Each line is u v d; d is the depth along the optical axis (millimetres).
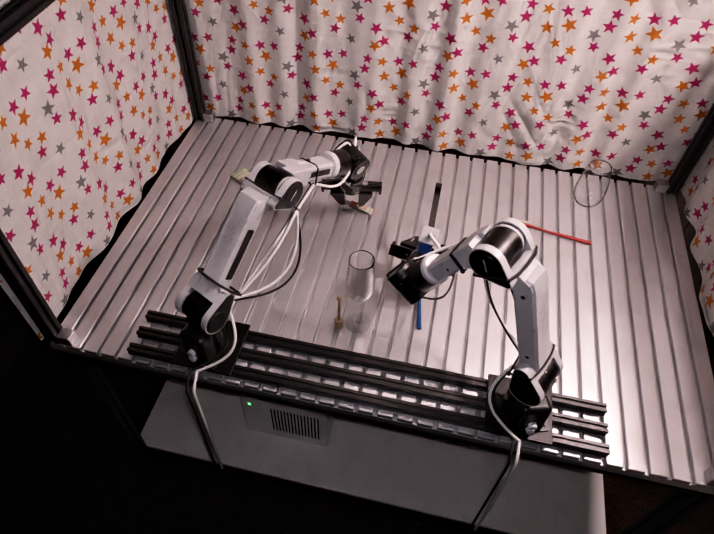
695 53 1352
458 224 1515
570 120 1554
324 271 1404
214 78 1706
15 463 1961
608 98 1493
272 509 1876
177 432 1800
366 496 1682
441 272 1016
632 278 1404
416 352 1259
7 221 1096
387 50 1528
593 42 1389
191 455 1753
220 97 1755
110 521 1845
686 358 1260
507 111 1580
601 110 1520
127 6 1348
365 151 1704
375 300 1349
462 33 1436
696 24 1306
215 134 1746
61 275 1302
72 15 1166
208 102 1773
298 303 1341
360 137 1883
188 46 1598
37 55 1091
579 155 1632
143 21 1436
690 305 1354
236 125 1777
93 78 1268
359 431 1811
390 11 1446
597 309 1342
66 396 2125
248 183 1110
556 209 1574
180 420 1826
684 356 1263
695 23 1305
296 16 1519
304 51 1584
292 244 1460
